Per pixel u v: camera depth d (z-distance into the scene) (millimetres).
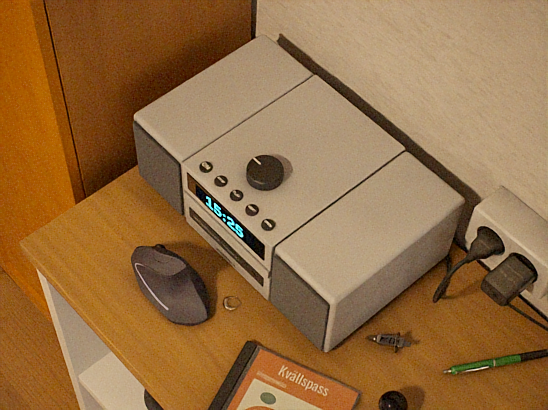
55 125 1210
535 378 1164
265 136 1188
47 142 1277
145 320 1192
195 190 1175
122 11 1148
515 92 1035
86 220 1268
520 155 1086
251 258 1160
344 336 1167
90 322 1192
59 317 1386
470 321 1203
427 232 1125
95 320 1190
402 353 1177
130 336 1180
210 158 1167
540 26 955
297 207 1133
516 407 1143
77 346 1478
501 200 1127
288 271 1099
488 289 1101
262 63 1252
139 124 1203
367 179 1158
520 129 1062
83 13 1105
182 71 1307
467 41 1047
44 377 1970
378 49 1175
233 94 1222
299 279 1090
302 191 1145
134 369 1157
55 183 1384
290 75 1242
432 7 1059
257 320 1196
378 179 1157
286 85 1233
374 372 1163
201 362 1164
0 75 1293
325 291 1074
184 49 1278
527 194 1115
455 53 1073
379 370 1164
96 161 1306
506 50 1009
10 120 1378
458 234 1268
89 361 1537
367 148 1182
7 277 2093
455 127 1147
